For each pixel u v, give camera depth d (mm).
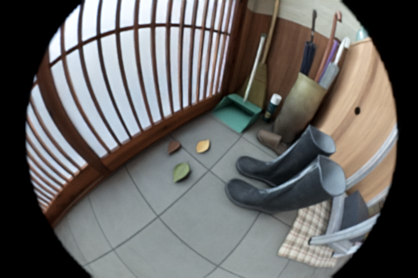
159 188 391
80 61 99
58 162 119
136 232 240
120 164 412
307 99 412
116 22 112
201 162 506
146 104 393
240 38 532
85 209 195
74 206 161
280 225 310
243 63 747
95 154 280
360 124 165
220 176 468
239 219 341
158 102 439
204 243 266
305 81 387
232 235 294
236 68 734
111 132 313
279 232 287
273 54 558
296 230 271
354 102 159
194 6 237
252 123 760
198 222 323
